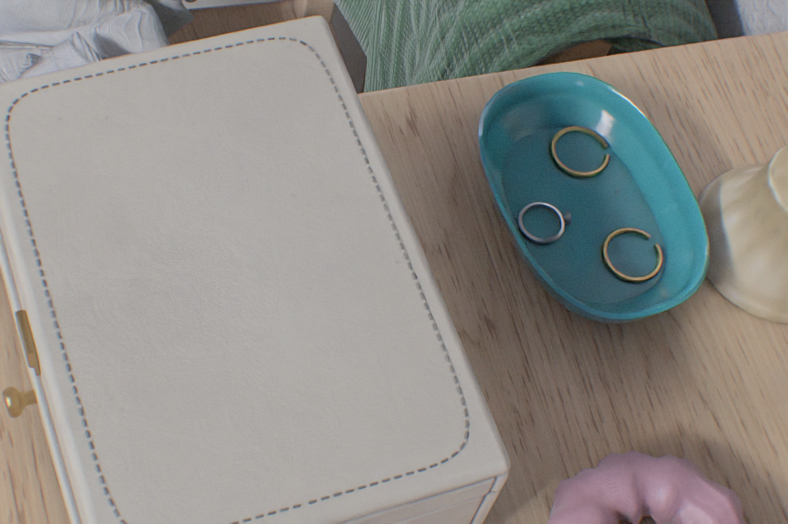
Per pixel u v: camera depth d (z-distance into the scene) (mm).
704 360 629
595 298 632
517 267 641
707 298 644
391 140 666
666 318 637
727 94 702
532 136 670
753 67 713
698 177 676
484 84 688
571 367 620
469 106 681
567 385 616
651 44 782
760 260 632
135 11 1050
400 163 661
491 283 636
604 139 673
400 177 657
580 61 702
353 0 1105
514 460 596
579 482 570
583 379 618
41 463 572
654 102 694
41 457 574
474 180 661
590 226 650
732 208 644
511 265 641
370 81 1056
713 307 642
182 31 1269
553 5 765
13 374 590
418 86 683
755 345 635
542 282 617
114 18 1041
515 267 641
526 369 617
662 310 611
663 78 702
